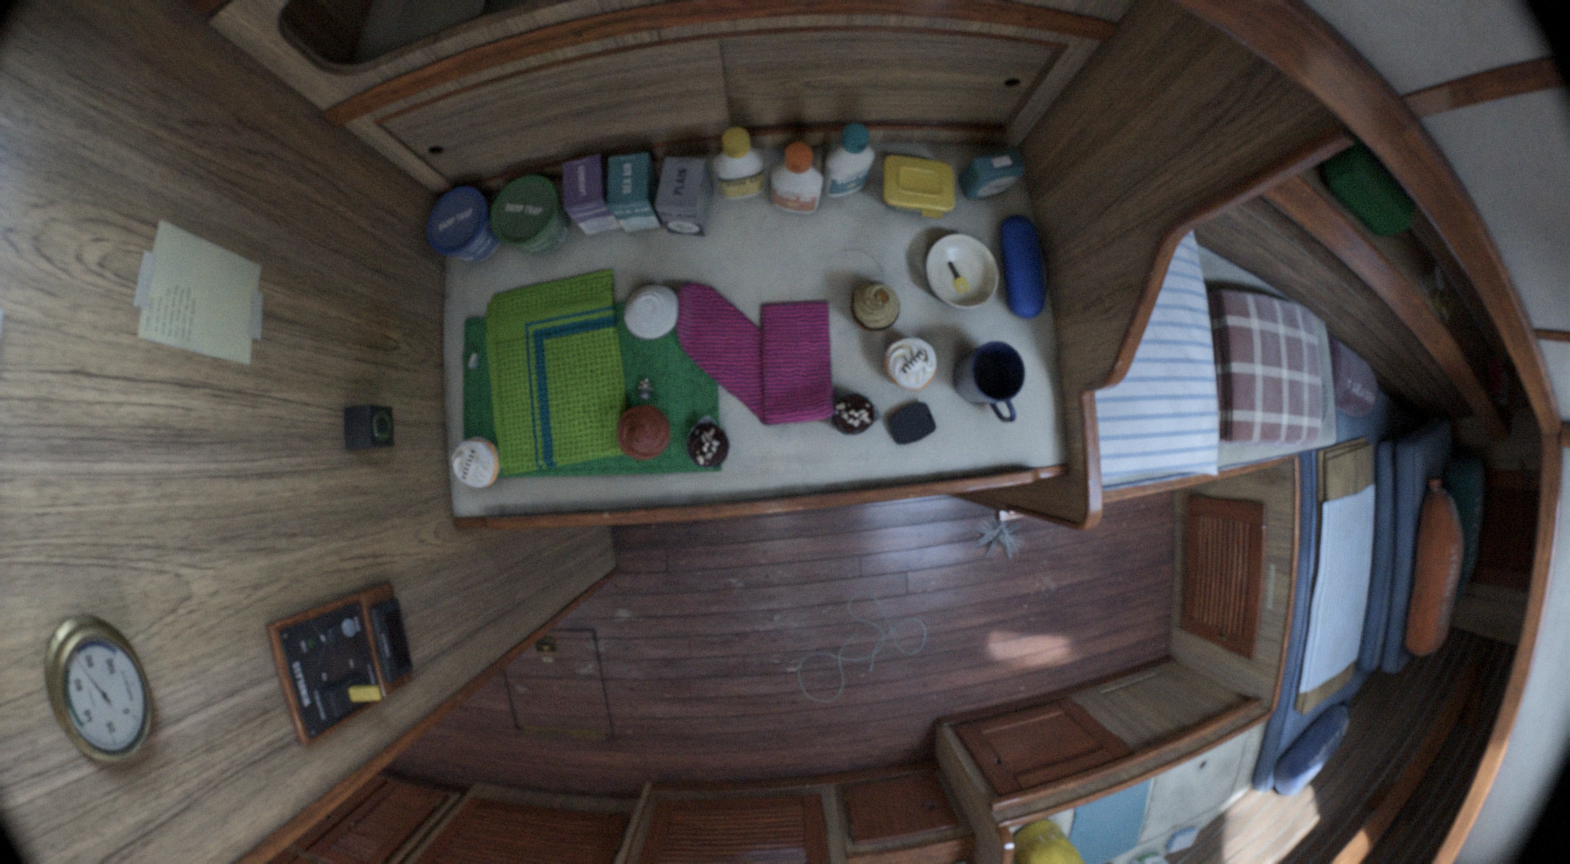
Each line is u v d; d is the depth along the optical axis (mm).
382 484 604
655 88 605
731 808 1416
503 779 1599
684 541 1626
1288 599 1013
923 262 782
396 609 559
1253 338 783
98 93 119
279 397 424
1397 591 807
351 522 531
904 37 543
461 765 1602
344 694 423
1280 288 941
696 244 785
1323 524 925
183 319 284
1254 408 781
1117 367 614
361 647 485
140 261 223
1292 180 469
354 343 561
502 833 1293
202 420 312
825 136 762
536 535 1091
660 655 1614
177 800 170
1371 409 927
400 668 538
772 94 663
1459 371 482
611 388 764
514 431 764
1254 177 319
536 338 768
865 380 776
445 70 457
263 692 328
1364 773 695
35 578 98
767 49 563
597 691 1611
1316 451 972
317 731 372
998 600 1612
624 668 1613
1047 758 1207
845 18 491
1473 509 608
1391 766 613
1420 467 763
